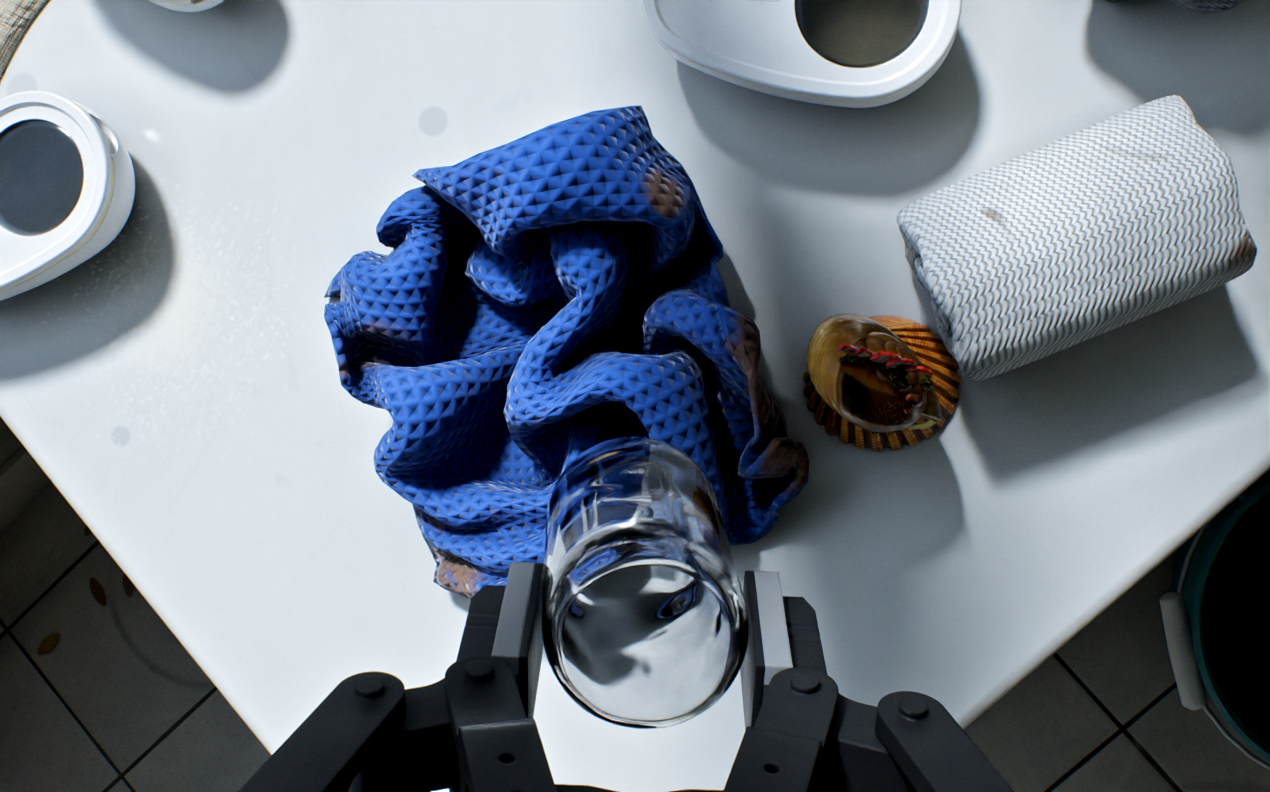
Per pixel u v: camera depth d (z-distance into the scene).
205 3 0.449
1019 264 0.368
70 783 1.409
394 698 0.229
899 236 0.428
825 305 0.432
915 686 0.425
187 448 0.471
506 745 0.211
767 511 0.424
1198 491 0.410
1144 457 0.413
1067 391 0.418
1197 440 0.411
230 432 0.468
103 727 1.403
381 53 0.460
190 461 0.470
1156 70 0.414
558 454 0.431
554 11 0.449
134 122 0.477
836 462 0.430
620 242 0.405
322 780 0.209
